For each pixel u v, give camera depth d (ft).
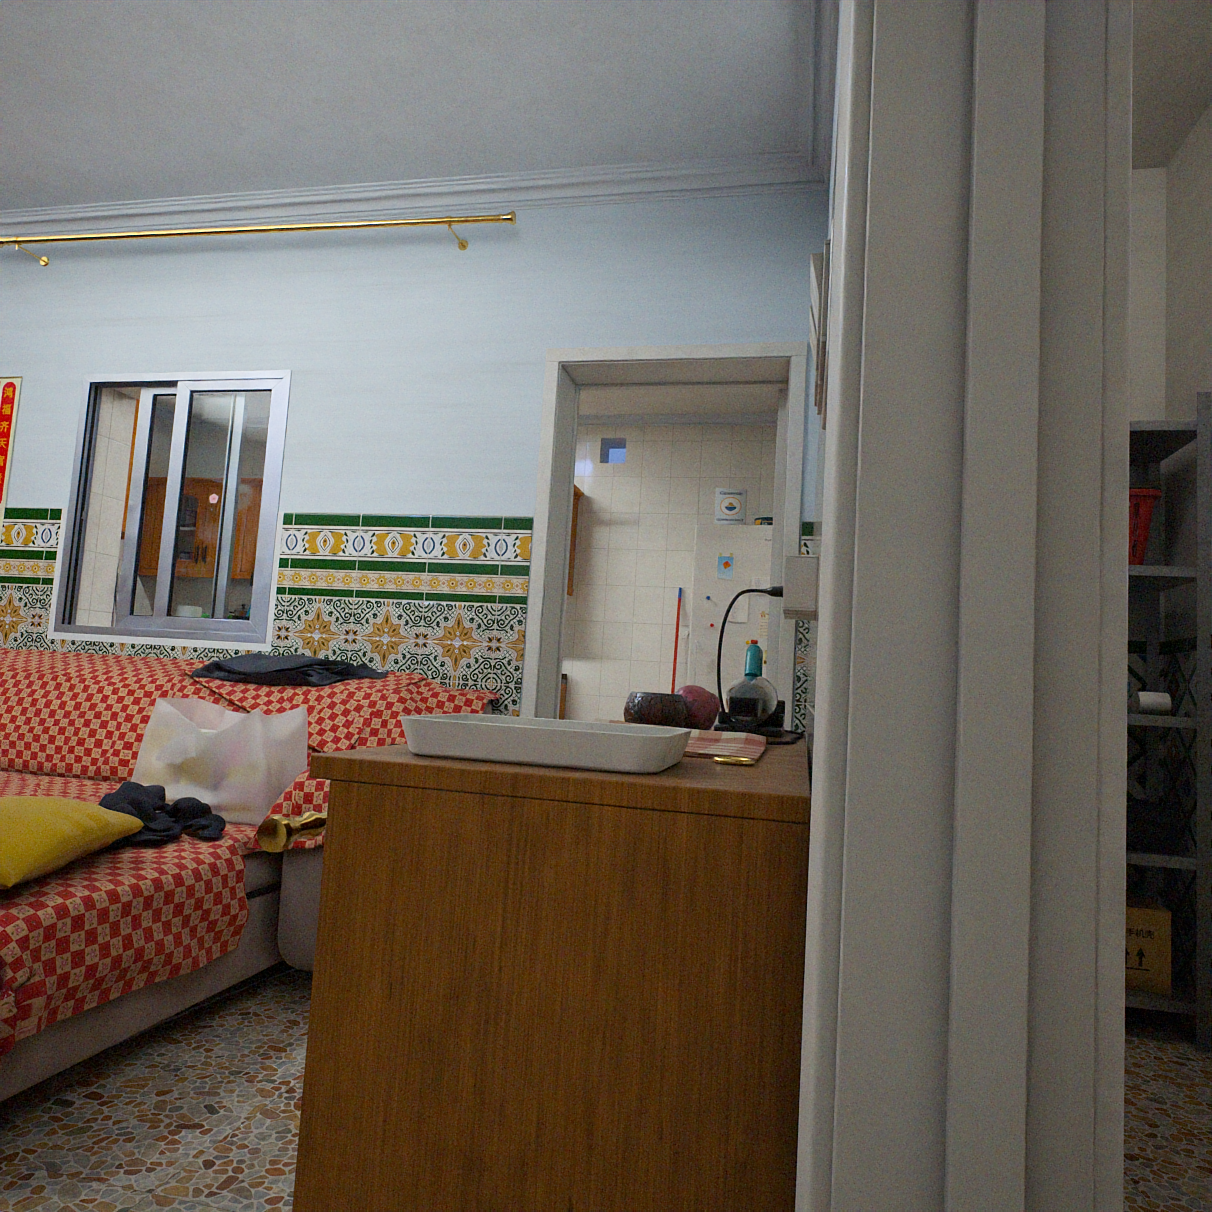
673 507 19.606
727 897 1.927
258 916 7.401
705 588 17.015
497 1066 2.000
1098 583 1.225
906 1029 1.221
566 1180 1.941
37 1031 5.093
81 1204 4.600
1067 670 1.222
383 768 2.134
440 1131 2.014
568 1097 1.958
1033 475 1.220
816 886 1.300
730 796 1.947
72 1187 4.741
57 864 5.580
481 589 10.553
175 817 7.456
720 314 10.277
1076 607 1.227
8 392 12.398
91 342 12.219
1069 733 1.213
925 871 1.236
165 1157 5.082
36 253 12.589
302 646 11.000
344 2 8.128
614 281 10.609
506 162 10.477
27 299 12.541
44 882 5.536
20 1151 5.052
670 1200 1.889
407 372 11.097
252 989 7.804
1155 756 9.096
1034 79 1.274
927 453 1.292
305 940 7.351
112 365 12.102
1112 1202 1.163
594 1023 1.962
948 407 1.292
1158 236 9.742
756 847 1.924
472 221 10.565
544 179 10.682
